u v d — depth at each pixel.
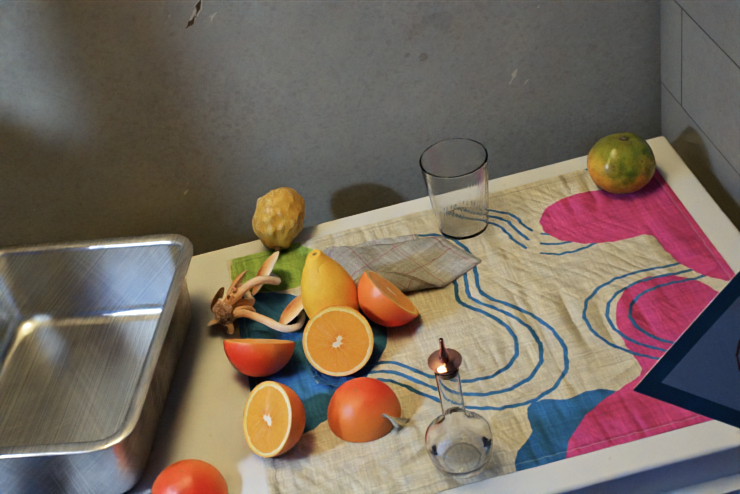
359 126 1.527
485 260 1.398
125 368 1.352
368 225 1.487
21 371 1.378
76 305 1.427
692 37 1.436
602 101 1.582
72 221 1.523
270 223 1.439
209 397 1.295
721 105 1.402
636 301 1.304
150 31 1.393
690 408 0.998
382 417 1.202
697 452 1.135
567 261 1.374
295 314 1.337
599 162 1.427
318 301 1.298
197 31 1.405
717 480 1.156
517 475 1.145
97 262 1.387
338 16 1.430
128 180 1.504
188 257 1.330
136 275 1.393
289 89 1.474
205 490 1.158
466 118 1.553
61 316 1.434
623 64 1.554
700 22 1.400
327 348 1.272
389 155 1.563
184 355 1.355
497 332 1.301
